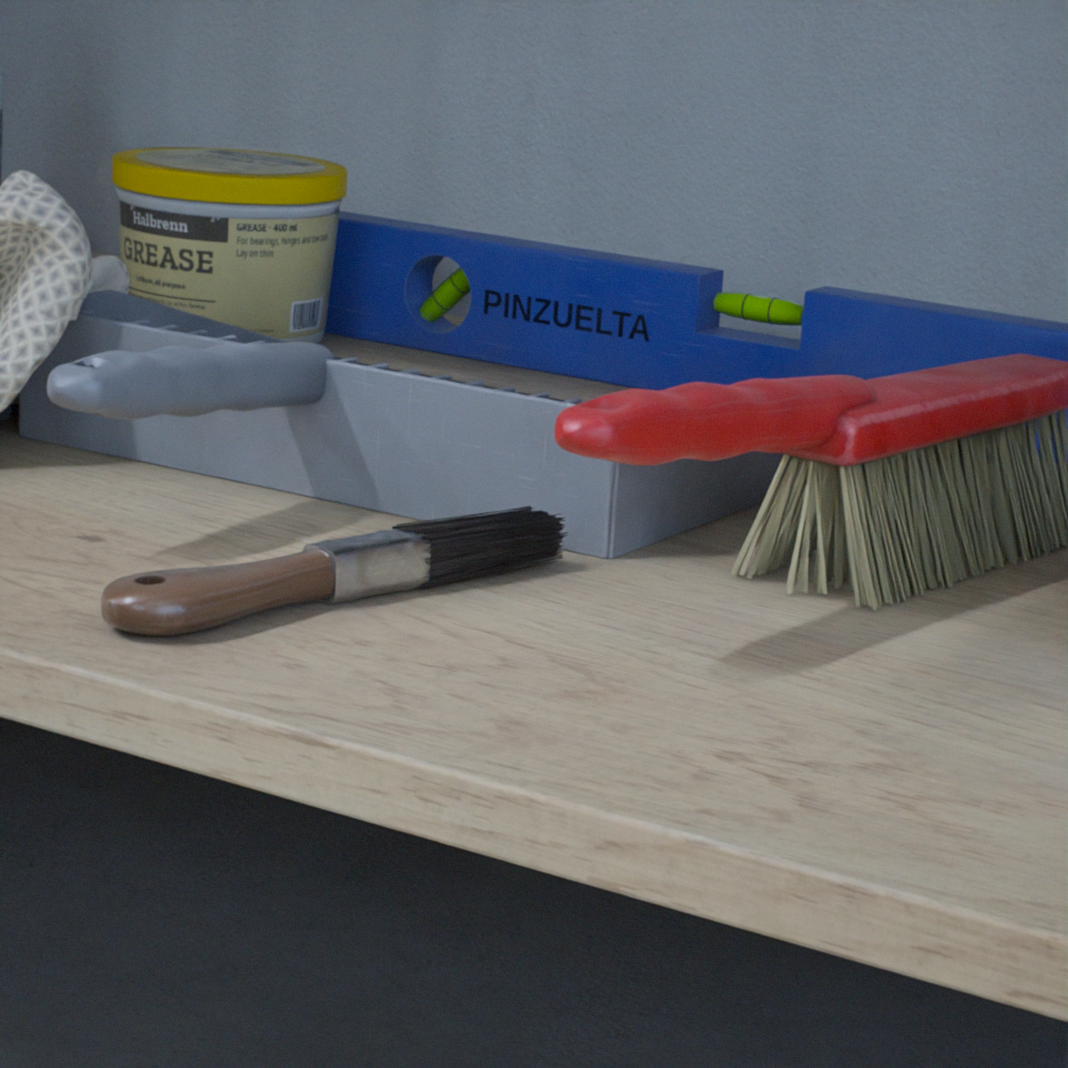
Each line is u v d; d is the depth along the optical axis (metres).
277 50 1.419
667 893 0.680
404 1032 1.041
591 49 1.327
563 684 0.785
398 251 1.251
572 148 1.342
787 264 1.295
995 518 0.956
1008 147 1.230
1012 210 1.234
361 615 0.837
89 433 1.015
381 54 1.387
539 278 1.218
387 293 1.258
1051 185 1.223
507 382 1.199
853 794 0.712
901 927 0.649
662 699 0.778
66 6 1.483
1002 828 0.696
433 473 0.947
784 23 1.273
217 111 1.445
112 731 0.762
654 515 0.943
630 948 1.135
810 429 0.858
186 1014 1.042
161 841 1.212
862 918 0.654
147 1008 1.044
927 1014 1.093
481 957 1.115
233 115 1.440
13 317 0.986
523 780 0.704
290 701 0.752
